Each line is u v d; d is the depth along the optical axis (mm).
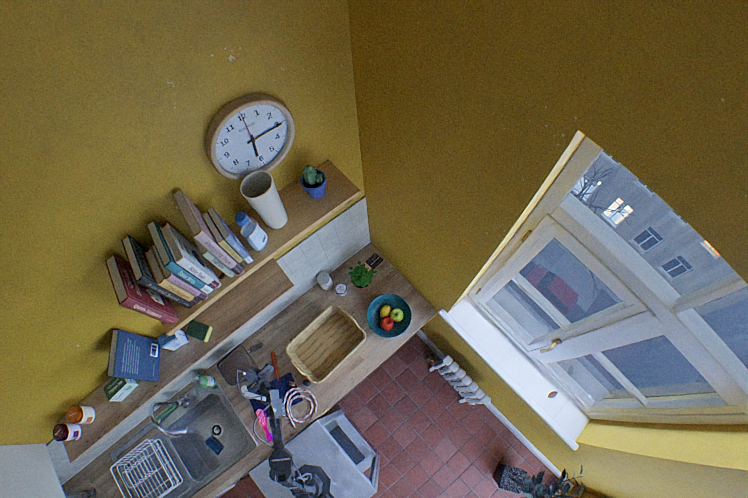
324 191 1049
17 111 348
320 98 901
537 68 466
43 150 426
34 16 285
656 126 366
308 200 1050
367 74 863
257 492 1953
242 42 606
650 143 388
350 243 1789
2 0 234
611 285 811
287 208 1034
